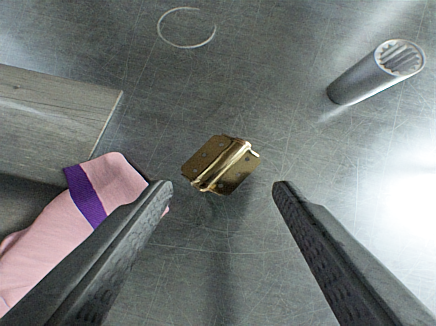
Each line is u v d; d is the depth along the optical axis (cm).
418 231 14.0
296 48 15.8
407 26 16.2
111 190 13.6
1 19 15.8
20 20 15.8
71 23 15.8
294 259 13.7
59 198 12.9
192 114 14.9
